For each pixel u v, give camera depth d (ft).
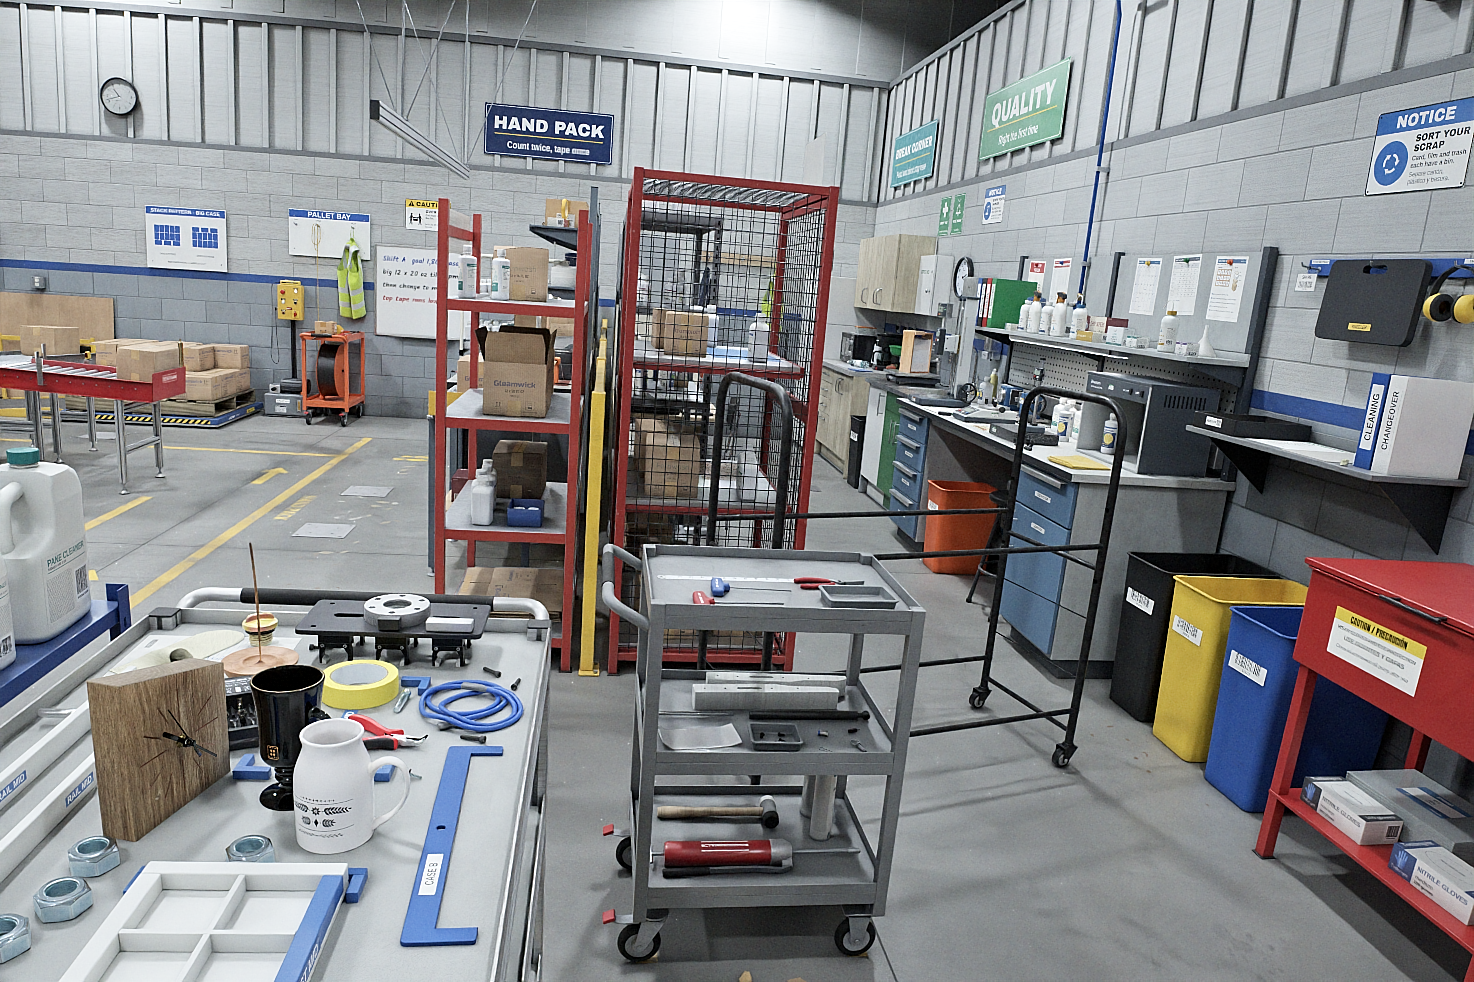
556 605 12.650
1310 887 8.557
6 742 3.716
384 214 28.747
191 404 25.813
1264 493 12.156
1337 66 11.184
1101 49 16.930
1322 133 11.312
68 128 26.975
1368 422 9.306
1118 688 12.370
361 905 2.989
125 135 27.251
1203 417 11.689
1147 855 8.923
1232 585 11.358
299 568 15.086
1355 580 7.905
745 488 12.115
